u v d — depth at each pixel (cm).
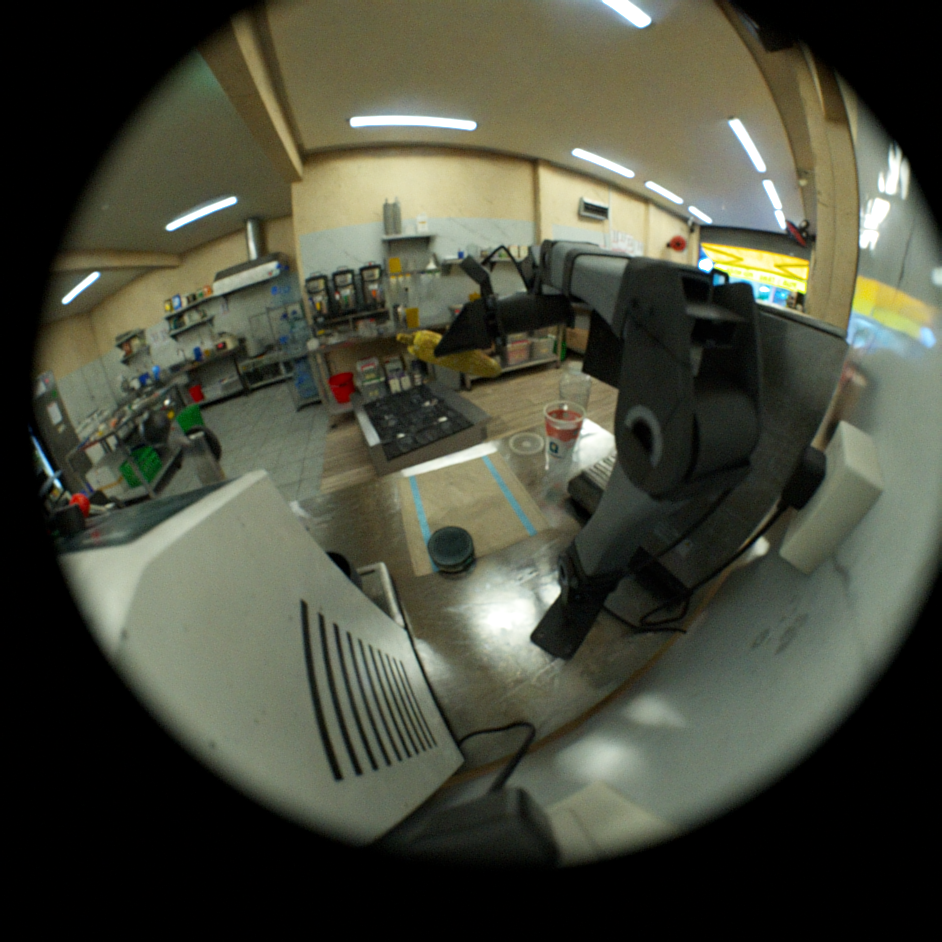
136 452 105.7
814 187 99.9
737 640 10.4
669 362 10.7
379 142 172.8
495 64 80.7
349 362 271.0
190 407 180.7
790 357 14.9
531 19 41.5
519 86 105.1
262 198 196.9
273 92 49.8
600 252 21.3
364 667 12.5
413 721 12.3
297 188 164.0
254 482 11.2
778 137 67.6
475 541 47.0
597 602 25.8
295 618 9.0
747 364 11.6
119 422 77.0
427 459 166.8
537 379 315.1
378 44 47.7
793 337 14.2
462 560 40.0
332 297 233.6
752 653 7.2
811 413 13.7
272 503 12.5
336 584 16.8
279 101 62.0
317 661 8.2
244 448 196.8
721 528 24.0
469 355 42.6
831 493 7.1
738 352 12.1
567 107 129.0
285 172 133.6
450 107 128.6
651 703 12.0
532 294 35.6
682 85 68.2
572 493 53.8
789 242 282.4
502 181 260.3
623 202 351.2
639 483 13.6
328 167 169.1
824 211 41.8
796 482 10.6
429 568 41.4
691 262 492.0
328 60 46.7
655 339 11.2
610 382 37.5
